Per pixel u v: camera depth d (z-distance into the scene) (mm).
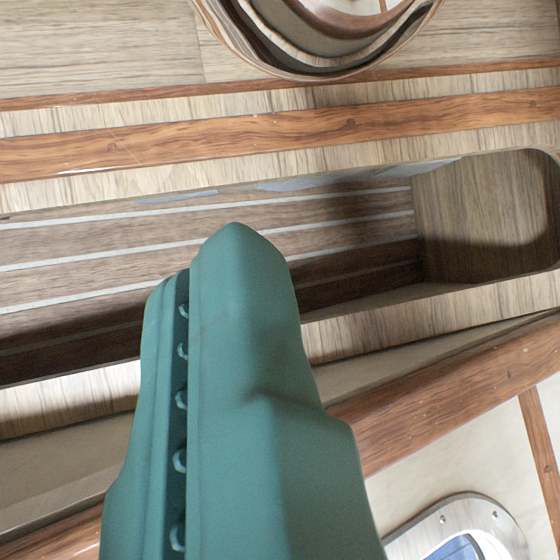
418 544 311
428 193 844
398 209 891
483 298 436
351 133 389
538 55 452
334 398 307
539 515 387
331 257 797
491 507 353
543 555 379
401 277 889
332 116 385
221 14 86
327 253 800
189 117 363
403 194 900
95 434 321
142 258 620
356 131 391
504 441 384
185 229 654
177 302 66
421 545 312
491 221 676
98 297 588
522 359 382
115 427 329
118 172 350
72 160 334
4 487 257
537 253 594
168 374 56
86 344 578
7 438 336
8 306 534
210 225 675
